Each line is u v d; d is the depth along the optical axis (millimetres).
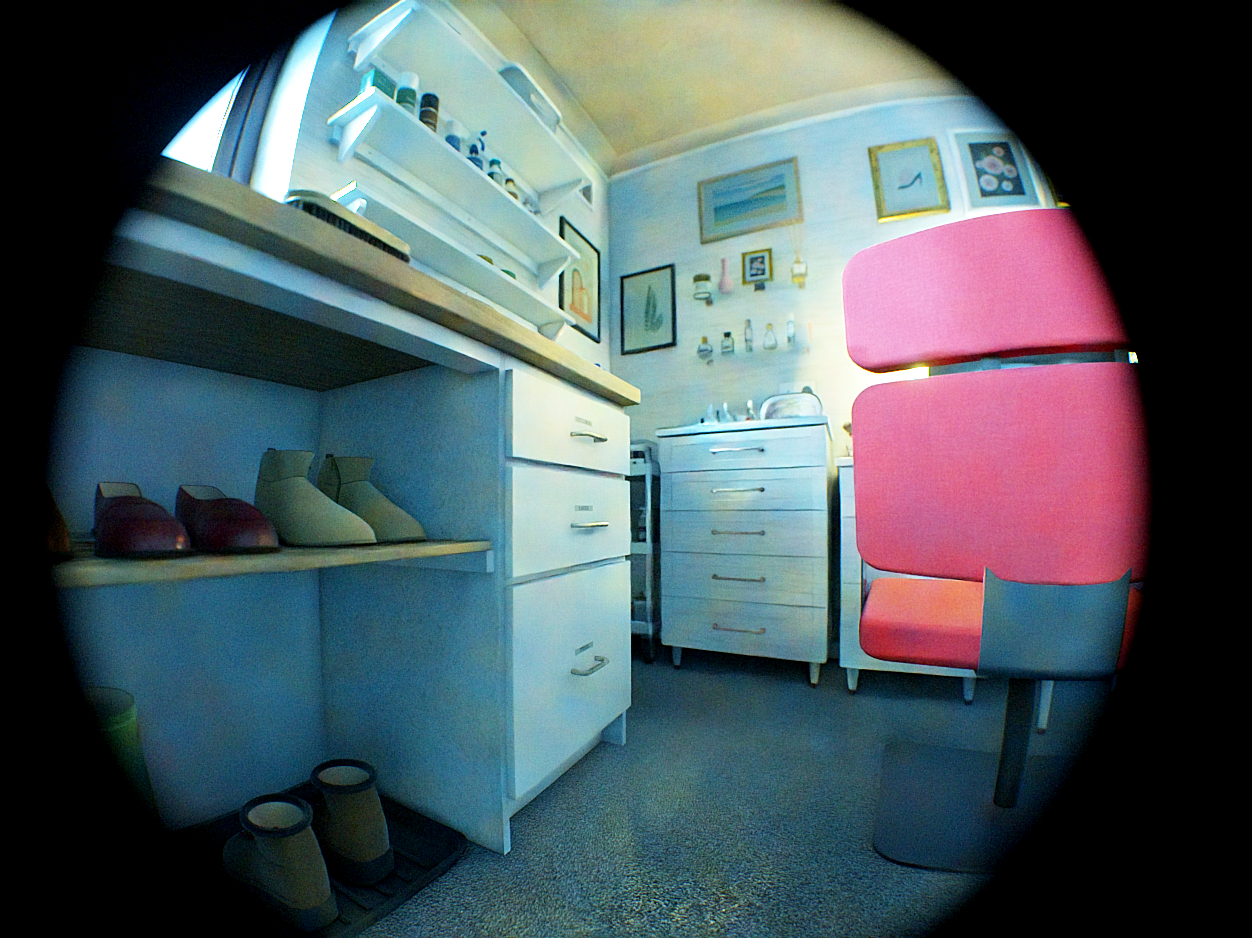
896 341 691
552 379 929
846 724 1252
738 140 2067
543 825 856
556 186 1762
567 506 932
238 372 856
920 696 1406
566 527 928
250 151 1057
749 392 2050
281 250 452
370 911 610
